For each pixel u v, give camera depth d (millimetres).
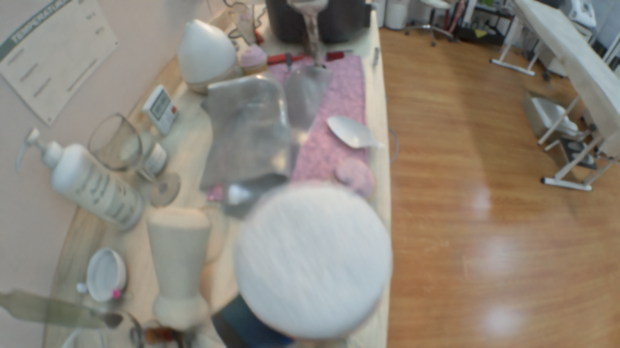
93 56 244
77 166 187
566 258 944
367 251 88
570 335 702
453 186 1251
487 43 2204
